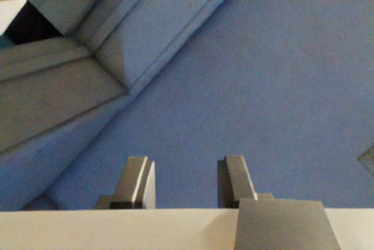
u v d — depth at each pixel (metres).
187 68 1.668
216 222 0.076
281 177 1.665
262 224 0.071
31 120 1.139
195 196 1.770
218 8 1.593
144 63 1.513
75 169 1.883
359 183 1.598
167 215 0.079
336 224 0.075
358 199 1.610
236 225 0.075
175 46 1.490
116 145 1.811
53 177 1.808
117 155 1.819
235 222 0.076
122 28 1.506
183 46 1.655
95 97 1.396
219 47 1.622
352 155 1.583
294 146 1.629
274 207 0.079
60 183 1.917
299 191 1.659
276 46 1.570
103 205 0.139
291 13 1.535
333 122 1.576
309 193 1.651
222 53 1.624
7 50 1.266
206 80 1.660
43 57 1.332
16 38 2.633
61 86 1.319
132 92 1.560
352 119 1.557
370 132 1.551
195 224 0.075
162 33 1.475
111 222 0.077
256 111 1.637
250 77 1.616
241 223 0.072
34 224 0.077
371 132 1.550
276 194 1.684
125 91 1.544
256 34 1.579
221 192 0.135
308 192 1.651
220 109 1.670
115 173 1.839
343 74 1.534
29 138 1.098
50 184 1.887
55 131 1.183
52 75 1.326
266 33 1.570
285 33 1.553
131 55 1.518
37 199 1.898
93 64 1.520
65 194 1.922
